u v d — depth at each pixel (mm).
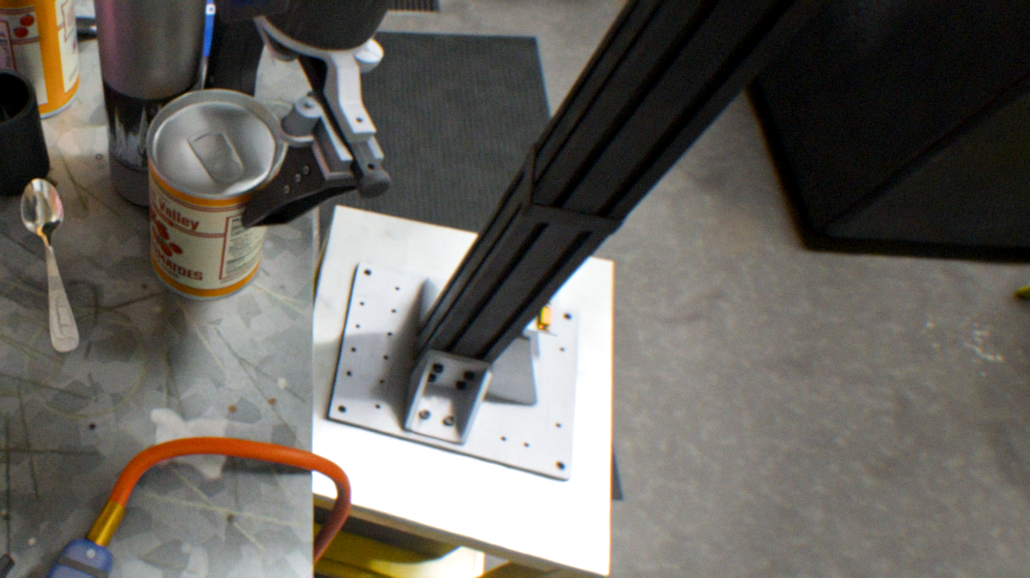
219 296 477
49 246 503
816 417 1252
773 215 1439
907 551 1146
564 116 540
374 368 828
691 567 1156
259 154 403
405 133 1590
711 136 1536
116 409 451
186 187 396
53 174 539
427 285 851
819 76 1388
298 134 328
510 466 774
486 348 746
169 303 482
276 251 495
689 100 441
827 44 1376
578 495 759
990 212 1239
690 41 411
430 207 1496
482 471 777
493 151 1550
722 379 1294
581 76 512
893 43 1241
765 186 1471
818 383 1279
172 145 410
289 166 351
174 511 420
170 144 410
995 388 1254
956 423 1231
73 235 513
